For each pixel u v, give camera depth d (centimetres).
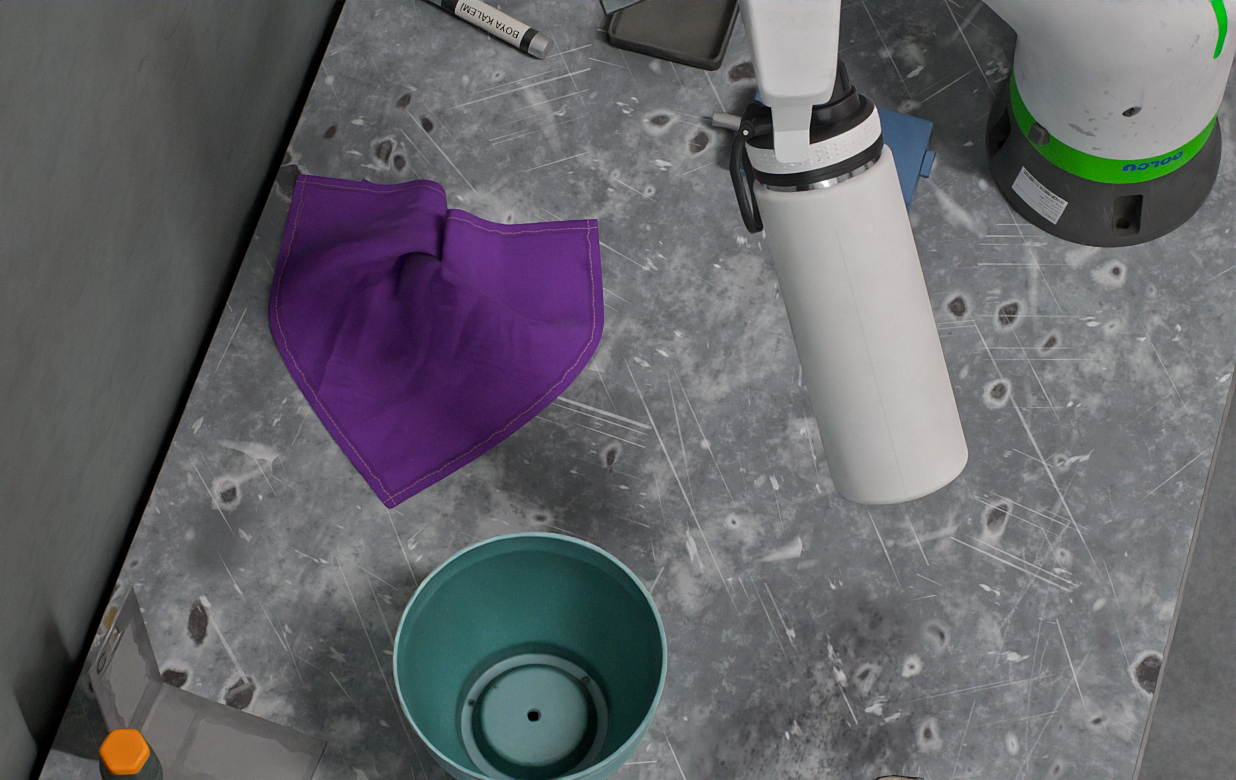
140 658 214.5
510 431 229.1
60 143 193.9
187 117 217.0
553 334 230.0
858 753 219.3
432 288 230.2
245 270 234.6
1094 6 216.4
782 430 229.2
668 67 241.5
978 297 233.5
